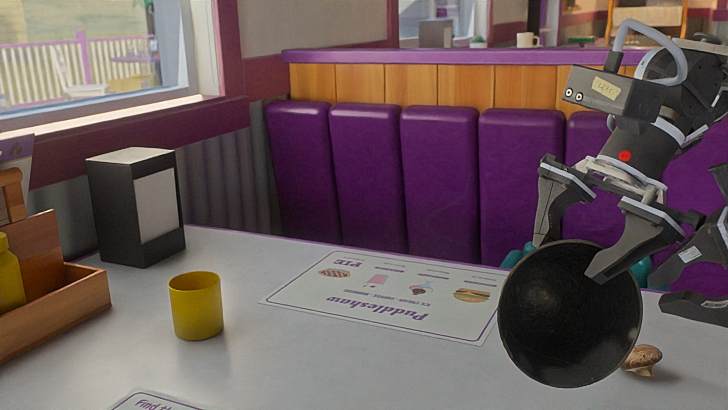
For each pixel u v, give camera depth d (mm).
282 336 892
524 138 1409
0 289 849
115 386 785
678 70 545
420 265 1120
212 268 1138
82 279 947
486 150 1458
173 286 909
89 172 1135
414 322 919
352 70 1717
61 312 916
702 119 706
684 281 1392
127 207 1118
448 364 810
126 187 1106
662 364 797
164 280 1093
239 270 1125
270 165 1796
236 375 800
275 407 733
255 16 1670
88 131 1205
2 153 912
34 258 961
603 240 1430
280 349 858
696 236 518
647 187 574
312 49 1750
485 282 1044
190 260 1178
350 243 1737
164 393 767
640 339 857
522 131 1404
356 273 1095
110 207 1137
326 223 1744
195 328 880
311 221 1763
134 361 840
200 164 1515
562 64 1463
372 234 1693
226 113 1567
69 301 927
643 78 600
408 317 934
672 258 535
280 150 1706
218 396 758
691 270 1375
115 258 1167
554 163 648
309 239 1793
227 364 826
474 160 1492
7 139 908
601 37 7930
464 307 960
